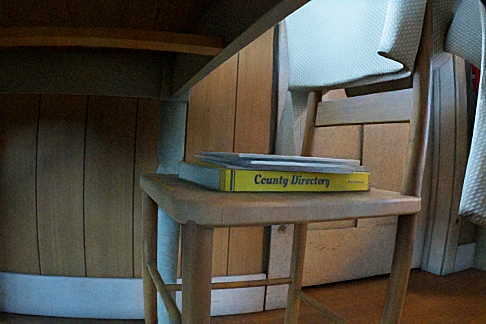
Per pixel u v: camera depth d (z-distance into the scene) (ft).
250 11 1.058
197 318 1.218
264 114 3.482
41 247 2.881
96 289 3.033
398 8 1.600
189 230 1.207
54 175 2.895
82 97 2.933
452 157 4.498
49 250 2.907
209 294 1.246
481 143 1.282
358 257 4.493
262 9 0.963
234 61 3.353
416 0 1.538
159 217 2.722
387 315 1.732
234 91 3.372
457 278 4.355
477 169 1.278
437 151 4.753
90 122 2.973
